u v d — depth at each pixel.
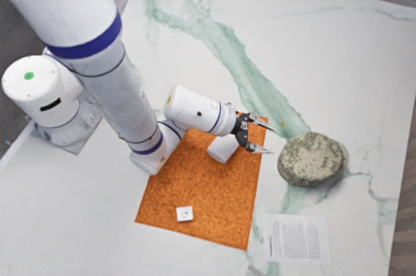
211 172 1.033
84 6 0.390
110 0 0.433
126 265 0.911
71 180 1.018
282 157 0.966
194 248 0.934
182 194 0.999
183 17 1.339
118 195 0.999
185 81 1.197
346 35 1.312
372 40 1.303
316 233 0.960
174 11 1.353
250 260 0.923
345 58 1.258
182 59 1.242
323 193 1.015
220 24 1.326
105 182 1.017
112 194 1.000
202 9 1.361
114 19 0.449
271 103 1.160
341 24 1.339
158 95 1.166
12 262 0.909
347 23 1.342
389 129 1.122
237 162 1.051
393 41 1.303
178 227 0.955
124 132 0.685
